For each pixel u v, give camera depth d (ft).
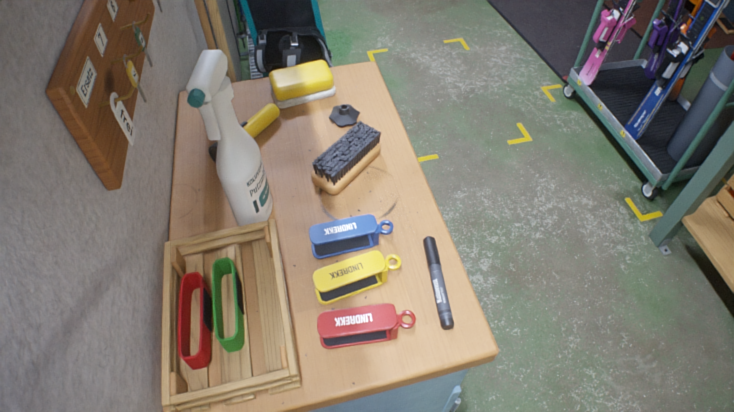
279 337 1.722
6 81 0.971
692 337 4.541
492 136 6.572
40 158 1.089
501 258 5.228
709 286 4.934
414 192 2.230
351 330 1.637
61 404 0.970
